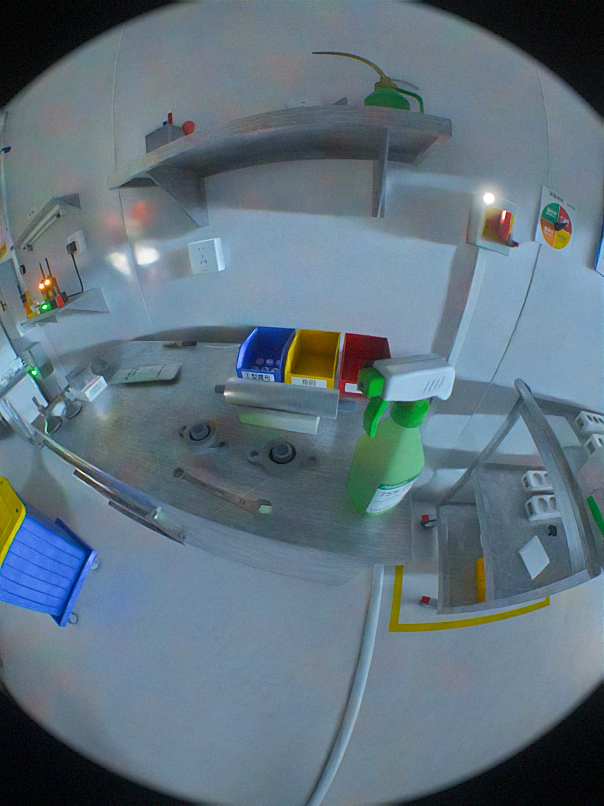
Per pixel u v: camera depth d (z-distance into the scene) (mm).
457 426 713
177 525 545
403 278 471
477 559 680
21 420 1130
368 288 510
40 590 389
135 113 222
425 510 1054
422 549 903
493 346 501
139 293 643
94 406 471
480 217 285
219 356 603
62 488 1101
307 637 658
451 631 573
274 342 588
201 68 149
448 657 480
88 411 457
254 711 380
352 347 547
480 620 566
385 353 504
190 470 346
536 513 471
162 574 830
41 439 1426
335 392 379
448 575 643
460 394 630
